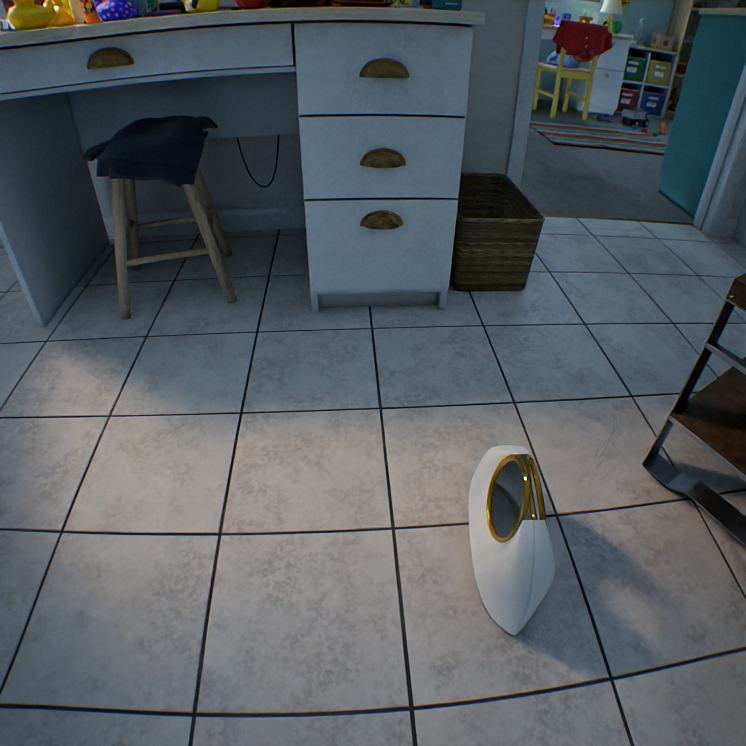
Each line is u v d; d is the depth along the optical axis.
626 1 3.611
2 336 1.265
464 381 1.141
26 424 1.006
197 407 1.063
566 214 1.968
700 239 1.859
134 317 1.334
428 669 0.653
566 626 0.696
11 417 1.023
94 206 1.584
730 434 0.786
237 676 0.639
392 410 1.066
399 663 0.660
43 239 1.281
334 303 1.369
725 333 1.321
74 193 1.444
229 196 1.699
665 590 0.731
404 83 0.966
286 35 0.896
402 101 0.990
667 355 1.231
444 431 1.019
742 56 1.605
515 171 1.691
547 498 0.887
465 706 0.611
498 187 1.637
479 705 0.611
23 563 0.750
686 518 0.840
